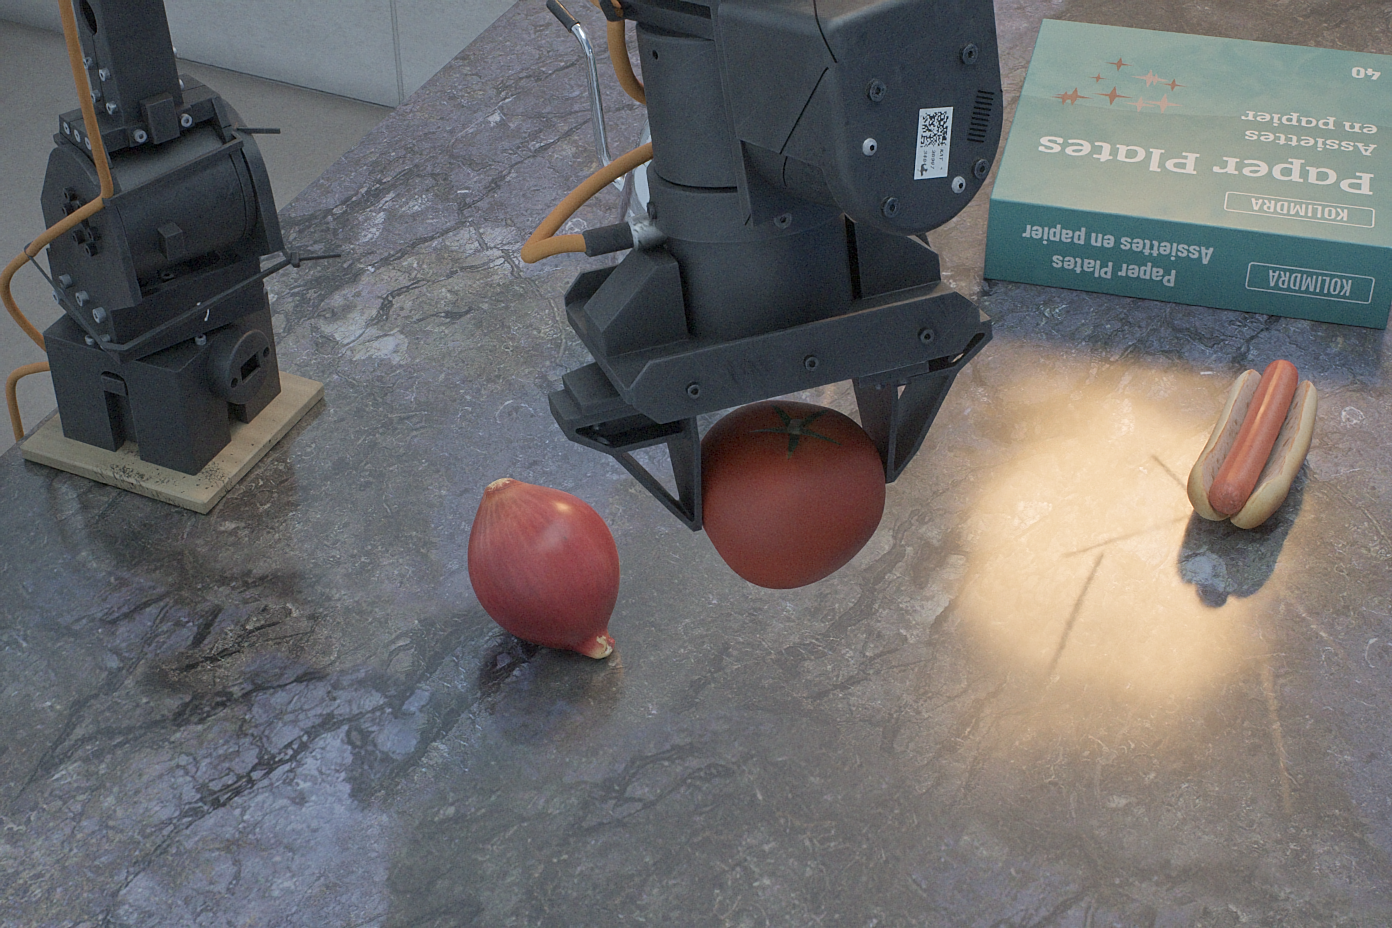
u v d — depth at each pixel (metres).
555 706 1.117
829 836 1.050
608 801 1.068
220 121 1.155
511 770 1.083
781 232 0.721
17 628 1.162
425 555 1.204
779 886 1.027
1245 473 1.191
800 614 1.167
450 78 1.599
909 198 0.669
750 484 0.759
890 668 1.136
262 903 1.021
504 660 1.142
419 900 1.022
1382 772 1.080
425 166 1.508
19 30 3.347
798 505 0.756
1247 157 1.403
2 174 3.037
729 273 0.731
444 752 1.093
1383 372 1.325
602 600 1.123
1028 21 1.659
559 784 1.076
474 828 1.055
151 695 1.124
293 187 3.008
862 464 0.771
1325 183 1.379
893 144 0.660
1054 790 1.072
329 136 3.109
